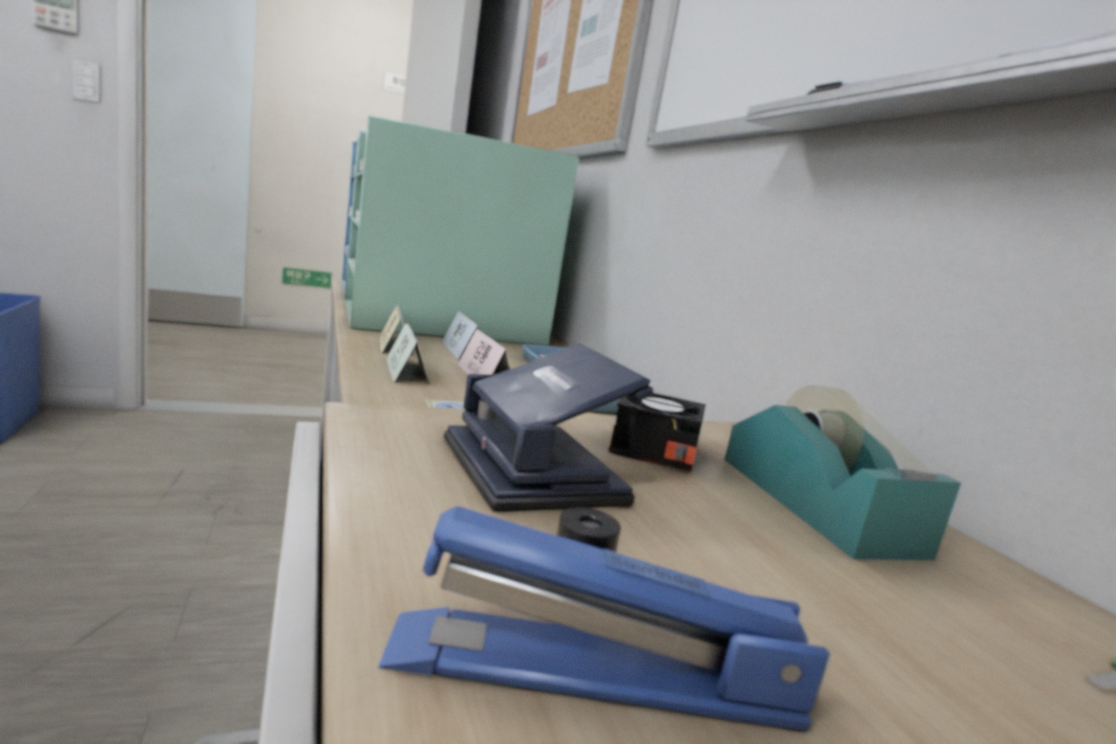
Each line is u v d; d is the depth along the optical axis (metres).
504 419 0.382
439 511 0.348
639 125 0.940
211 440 2.230
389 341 0.928
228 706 1.126
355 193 1.158
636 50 0.937
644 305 0.890
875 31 0.526
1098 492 0.367
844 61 0.556
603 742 0.208
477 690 0.222
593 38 1.096
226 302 3.861
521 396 0.401
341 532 0.311
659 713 0.224
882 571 0.359
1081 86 0.361
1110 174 0.372
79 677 1.138
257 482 1.974
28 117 2.066
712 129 0.733
